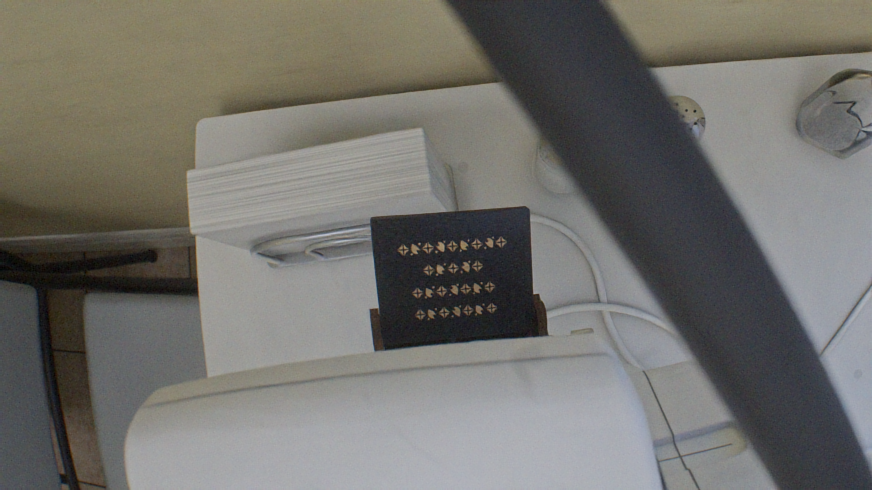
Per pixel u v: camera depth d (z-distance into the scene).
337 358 0.071
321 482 0.056
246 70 0.440
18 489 0.401
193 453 0.055
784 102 0.507
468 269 0.231
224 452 0.055
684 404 0.171
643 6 0.446
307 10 0.375
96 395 0.619
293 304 0.432
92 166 0.588
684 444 0.156
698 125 0.405
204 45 0.387
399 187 0.335
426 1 0.394
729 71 0.509
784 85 0.511
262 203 0.325
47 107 0.413
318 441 0.058
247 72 0.444
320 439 0.058
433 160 0.368
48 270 0.715
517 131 0.481
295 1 0.361
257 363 0.417
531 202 0.469
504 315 0.237
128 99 0.441
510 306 0.237
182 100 0.468
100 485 0.942
